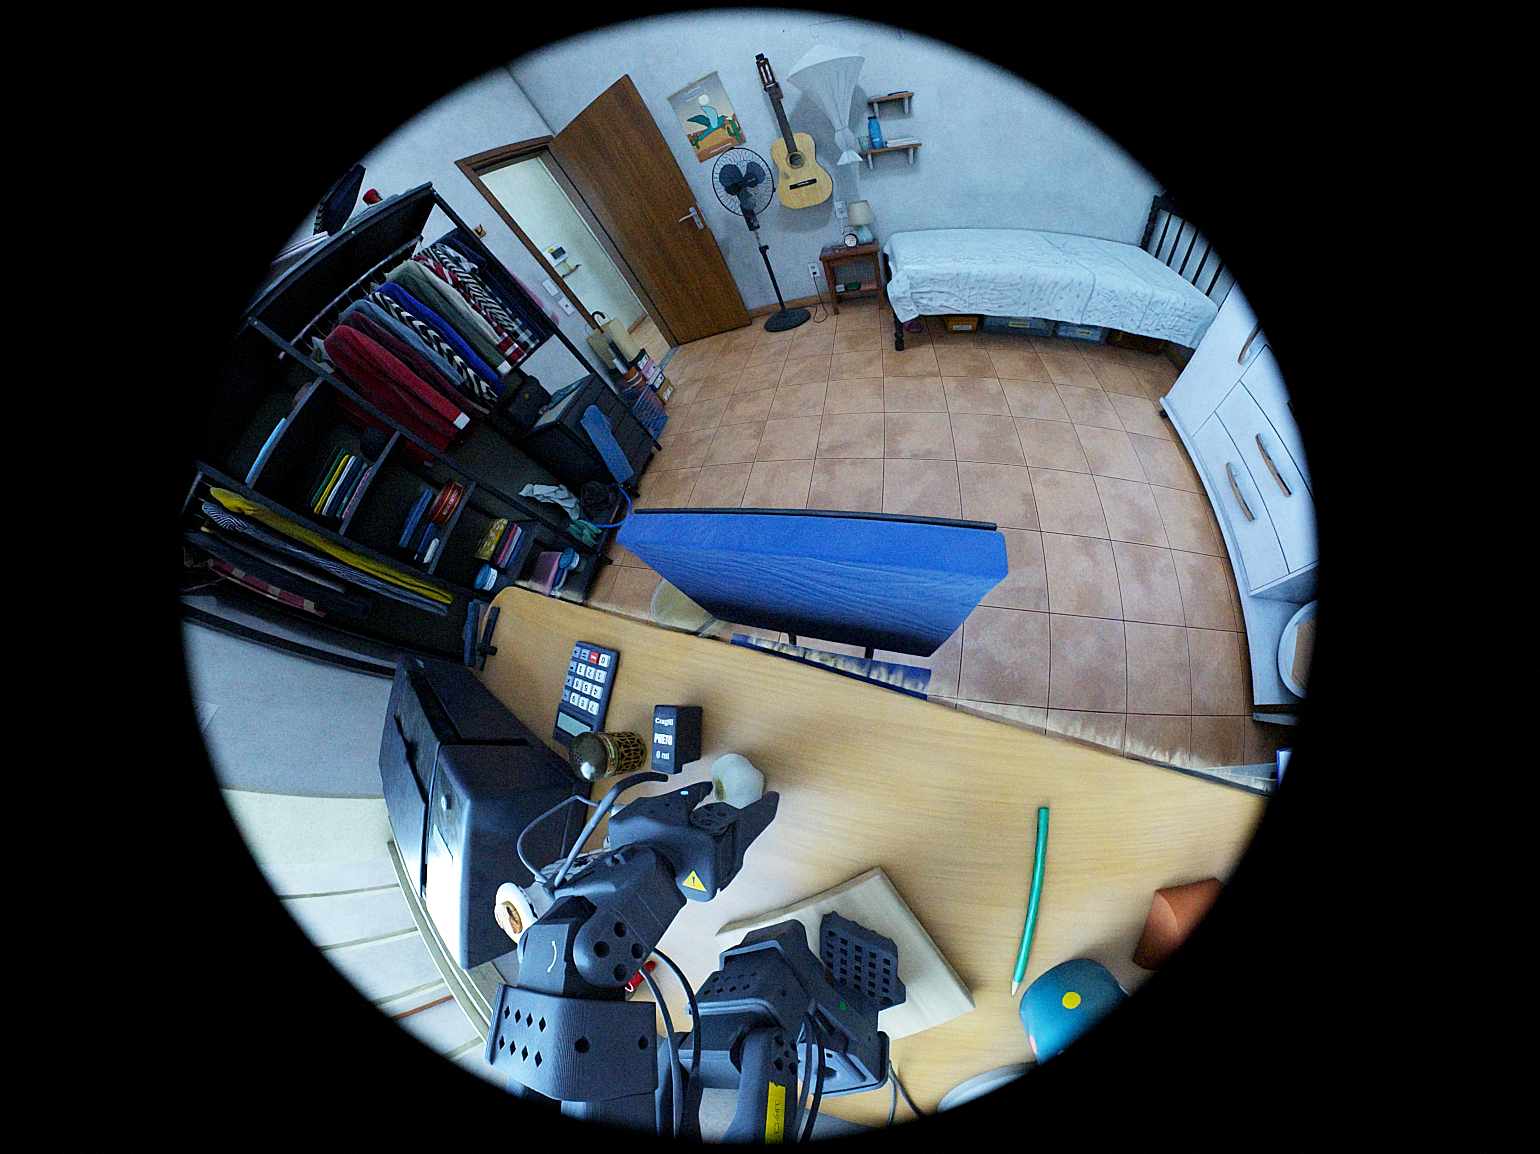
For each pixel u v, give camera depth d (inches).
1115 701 22.19
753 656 10.02
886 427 50.43
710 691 10.09
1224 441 14.66
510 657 15.38
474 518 49.95
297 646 14.62
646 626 12.21
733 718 9.44
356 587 28.91
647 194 47.30
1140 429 29.20
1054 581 30.89
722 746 9.19
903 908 4.96
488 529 44.74
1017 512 36.09
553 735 11.34
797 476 53.47
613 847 4.91
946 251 38.55
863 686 8.39
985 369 46.85
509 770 8.10
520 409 49.09
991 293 36.72
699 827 4.93
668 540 11.31
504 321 33.56
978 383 46.34
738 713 9.44
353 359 17.29
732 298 78.23
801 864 6.84
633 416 63.03
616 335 62.07
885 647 15.89
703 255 65.06
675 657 11.11
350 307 13.93
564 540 66.30
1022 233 34.30
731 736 9.22
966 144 23.34
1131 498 28.00
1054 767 5.29
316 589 17.55
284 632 15.70
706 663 10.55
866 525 8.66
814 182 41.28
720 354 84.51
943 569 7.33
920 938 4.34
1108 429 32.35
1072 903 3.32
